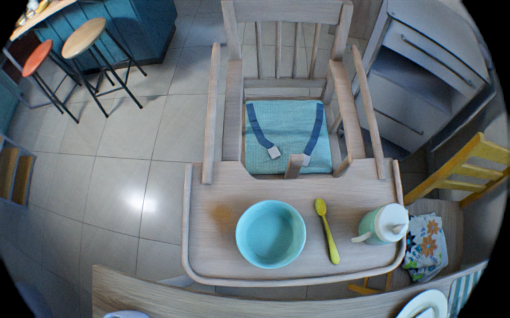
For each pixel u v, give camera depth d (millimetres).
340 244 420
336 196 455
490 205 581
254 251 425
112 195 1293
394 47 616
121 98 1556
